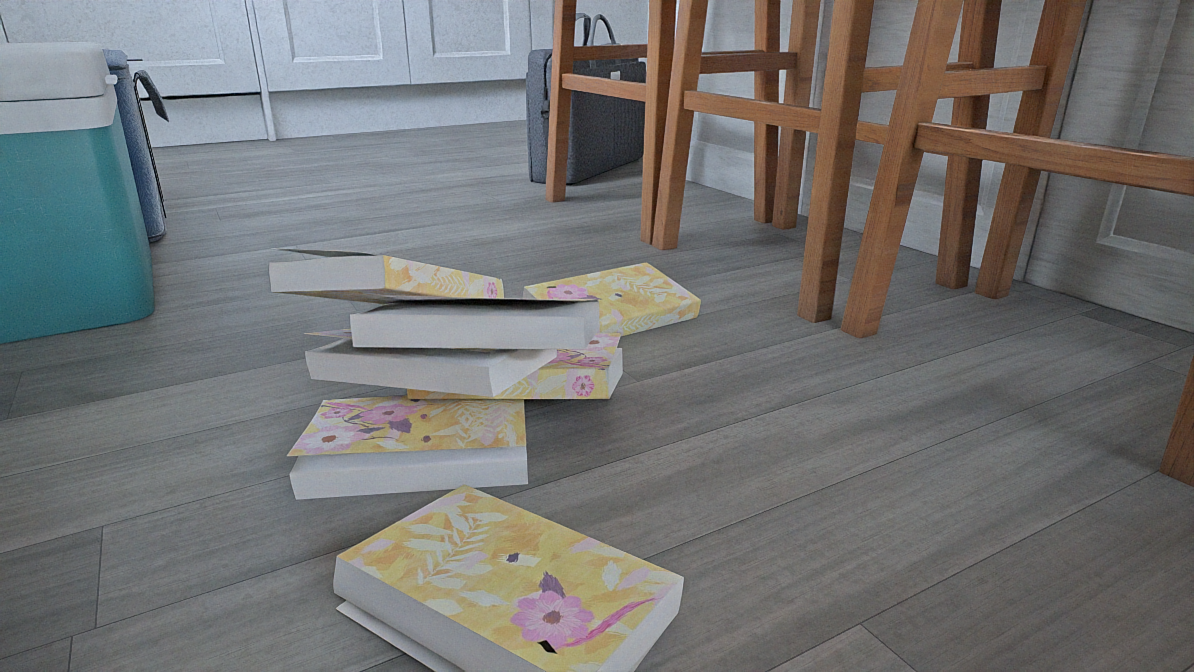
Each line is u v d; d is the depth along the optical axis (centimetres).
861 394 80.4
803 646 48.8
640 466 68.0
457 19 253.9
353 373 68.4
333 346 71.8
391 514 61.8
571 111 168.4
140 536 59.5
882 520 60.6
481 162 204.0
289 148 226.4
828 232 94.8
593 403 78.9
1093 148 68.1
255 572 55.6
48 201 90.9
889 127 85.5
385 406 72.4
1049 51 91.3
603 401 79.3
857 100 90.4
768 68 124.5
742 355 89.6
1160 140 94.3
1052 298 106.2
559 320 60.7
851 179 137.6
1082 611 51.5
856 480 65.8
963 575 54.8
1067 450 70.0
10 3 197.1
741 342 93.0
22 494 64.9
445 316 61.7
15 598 53.4
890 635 49.6
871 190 133.6
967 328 96.6
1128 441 71.4
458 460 64.2
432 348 69.2
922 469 67.3
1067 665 47.3
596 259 124.3
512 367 66.1
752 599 52.6
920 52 80.8
